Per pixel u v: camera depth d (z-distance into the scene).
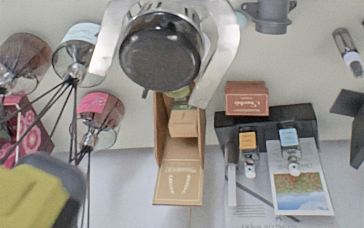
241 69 0.701
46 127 0.875
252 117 0.731
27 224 0.050
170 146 0.741
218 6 0.237
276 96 0.729
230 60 0.261
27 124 0.812
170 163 0.706
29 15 0.690
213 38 0.668
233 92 0.687
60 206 0.056
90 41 0.622
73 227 0.063
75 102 0.546
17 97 0.798
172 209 0.768
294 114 0.709
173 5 0.287
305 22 0.625
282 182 0.658
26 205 0.053
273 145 0.726
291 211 0.614
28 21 0.698
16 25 0.708
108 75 0.754
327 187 0.669
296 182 0.651
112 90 0.777
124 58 0.272
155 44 0.262
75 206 0.058
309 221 0.633
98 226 0.775
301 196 0.629
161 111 0.740
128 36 0.265
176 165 0.701
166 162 0.710
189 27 0.270
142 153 0.910
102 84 0.771
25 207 0.053
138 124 0.829
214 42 0.673
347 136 0.767
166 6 0.284
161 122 0.734
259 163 0.743
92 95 0.759
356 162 0.619
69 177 0.060
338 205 0.705
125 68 0.278
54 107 0.830
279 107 0.734
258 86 0.698
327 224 0.624
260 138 0.737
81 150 0.700
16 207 0.052
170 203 0.638
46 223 0.053
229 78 0.718
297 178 0.657
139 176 0.855
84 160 0.933
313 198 0.622
